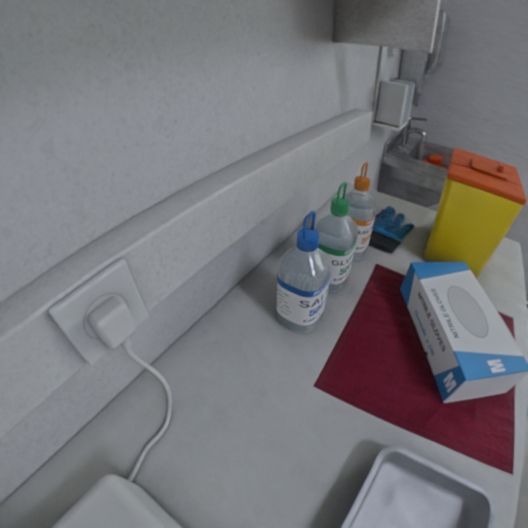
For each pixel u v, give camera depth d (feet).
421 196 3.923
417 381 1.281
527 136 3.670
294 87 1.534
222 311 1.674
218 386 1.321
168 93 0.928
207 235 1.178
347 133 2.025
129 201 0.988
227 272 1.713
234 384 1.329
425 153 4.458
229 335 1.547
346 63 1.944
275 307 1.689
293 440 1.120
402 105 2.597
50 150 0.687
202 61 0.977
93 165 0.818
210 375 1.366
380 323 1.566
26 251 0.731
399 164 3.814
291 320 1.500
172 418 1.196
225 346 1.494
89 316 0.773
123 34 0.699
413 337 1.479
